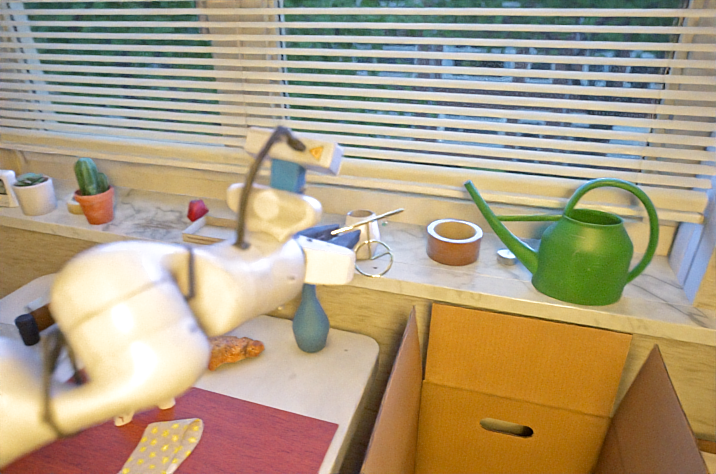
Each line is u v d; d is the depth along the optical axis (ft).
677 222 2.802
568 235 2.379
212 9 2.791
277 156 1.424
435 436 2.982
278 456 2.122
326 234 1.977
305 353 2.749
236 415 2.331
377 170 2.875
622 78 2.281
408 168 2.833
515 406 2.694
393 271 2.786
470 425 2.858
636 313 2.399
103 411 0.866
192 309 1.171
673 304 2.464
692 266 2.505
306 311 2.641
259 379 2.565
